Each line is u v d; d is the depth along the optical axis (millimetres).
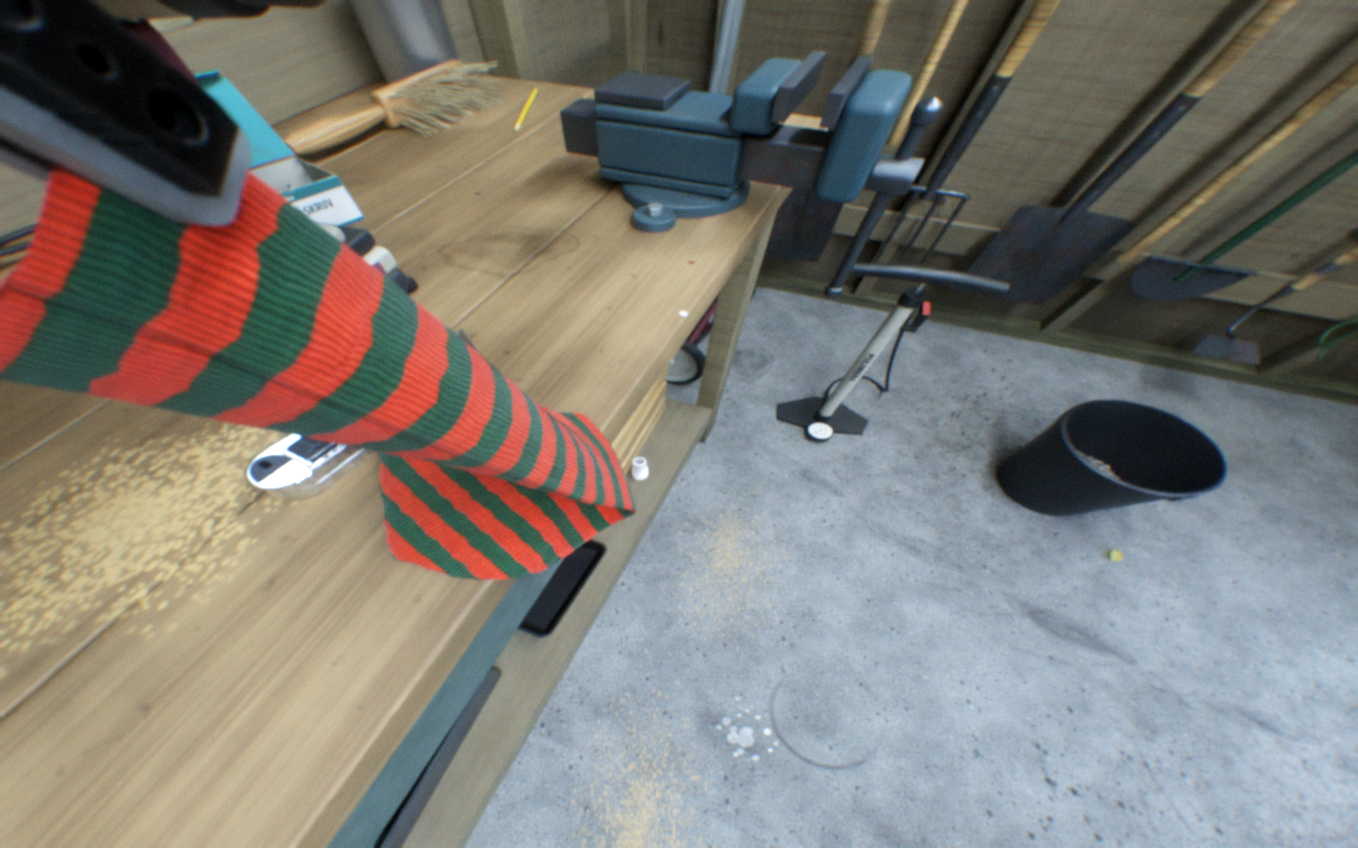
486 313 353
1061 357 1491
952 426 1333
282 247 87
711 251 398
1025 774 865
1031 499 1138
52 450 281
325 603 228
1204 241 1176
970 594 1057
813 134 378
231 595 230
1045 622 1021
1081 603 1044
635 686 951
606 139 404
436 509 248
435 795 687
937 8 962
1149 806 837
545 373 316
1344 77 766
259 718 200
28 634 220
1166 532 1142
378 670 210
